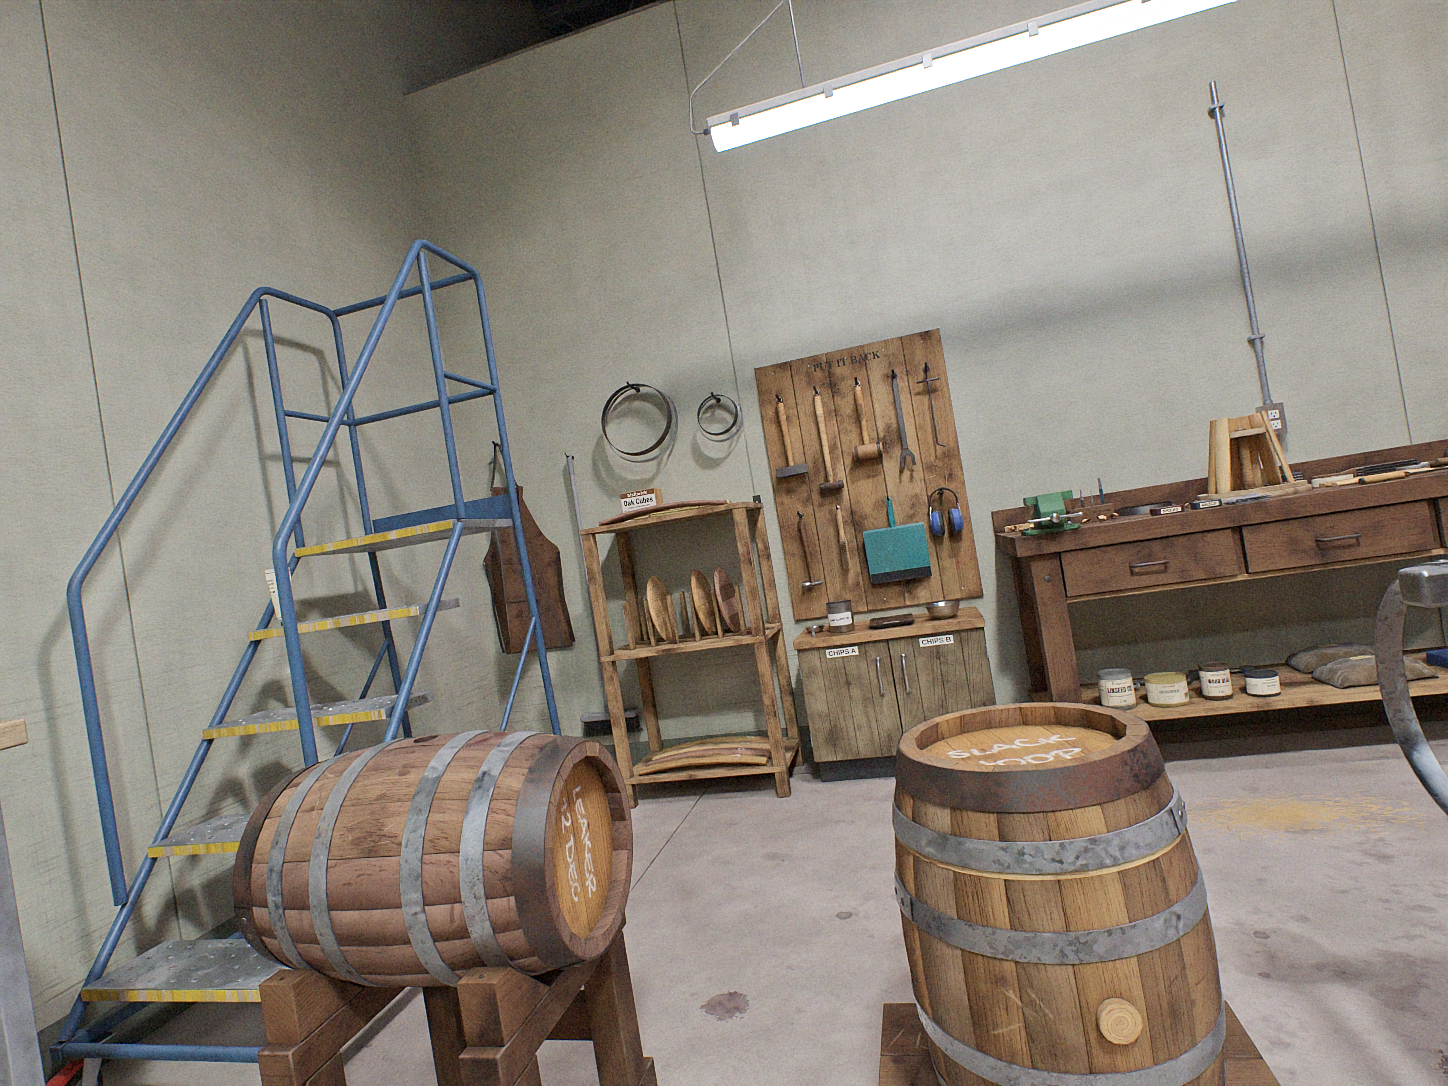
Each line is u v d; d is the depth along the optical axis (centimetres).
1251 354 284.7
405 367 338.8
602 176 346.8
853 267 320.2
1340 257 276.7
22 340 188.9
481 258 363.2
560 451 356.0
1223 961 153.0
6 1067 109.1
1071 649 249.3
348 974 111.3
